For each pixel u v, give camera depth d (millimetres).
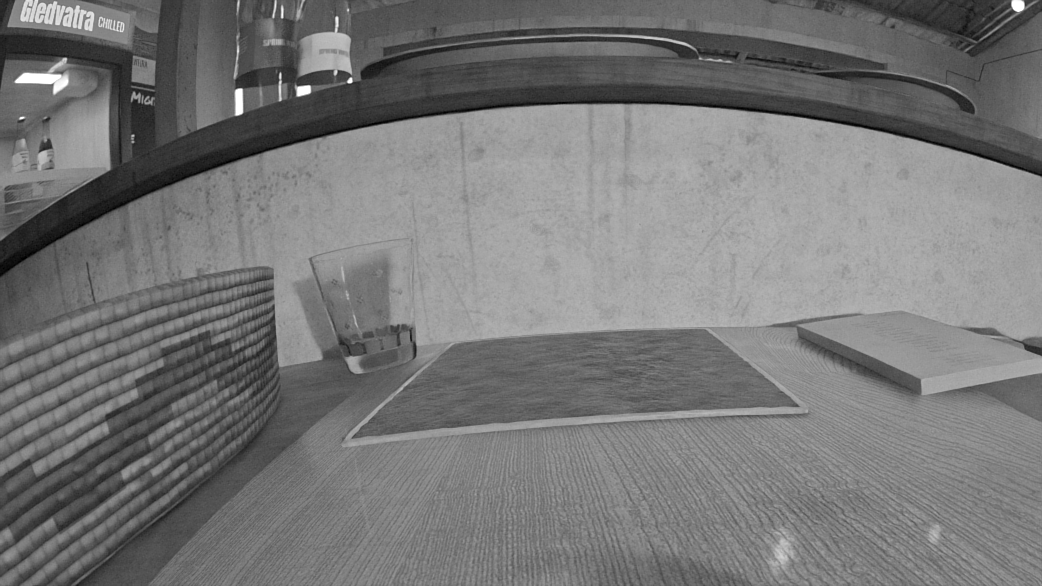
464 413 257
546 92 347
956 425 263
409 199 395
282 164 342
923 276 527
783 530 165
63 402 100
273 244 378
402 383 332
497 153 392
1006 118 2446
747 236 476
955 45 2507
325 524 164
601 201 434
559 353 380
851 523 169
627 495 185
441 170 388
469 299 456
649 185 434
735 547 156
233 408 212
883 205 478
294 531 159
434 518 169
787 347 424
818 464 211
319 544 153
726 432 242
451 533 161
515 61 317
